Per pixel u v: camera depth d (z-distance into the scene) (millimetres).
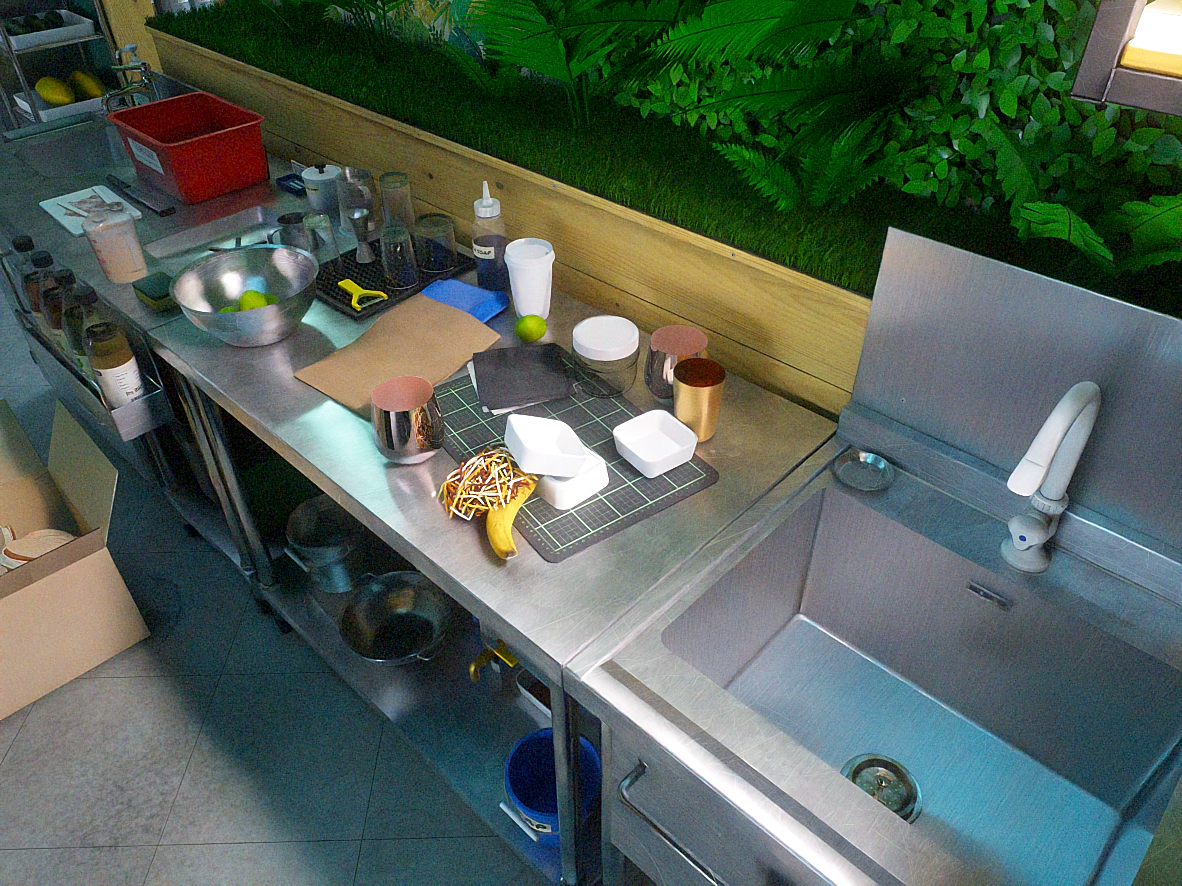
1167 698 1035
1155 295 1184
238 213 2000
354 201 1866
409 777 1814
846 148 1348
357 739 1885
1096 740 1133
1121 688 1073
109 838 1719
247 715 1934
